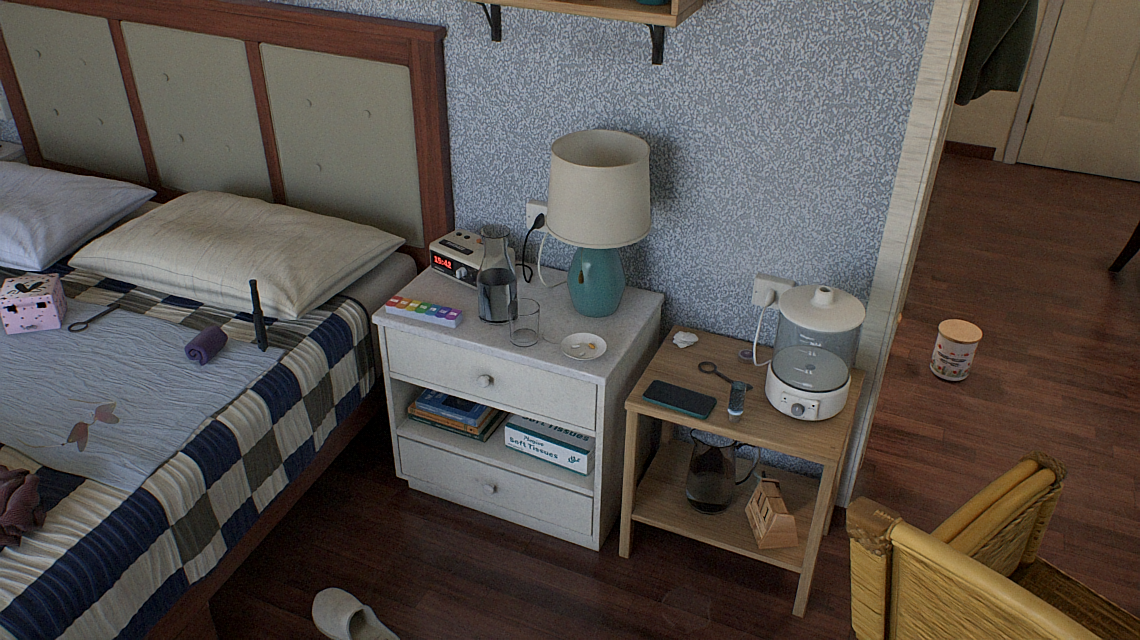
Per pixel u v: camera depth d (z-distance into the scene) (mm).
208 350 1976
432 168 2323
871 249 1996
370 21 2175
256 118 2489
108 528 1609
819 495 1953
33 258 2245
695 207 2120
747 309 2199
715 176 2060
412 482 2491
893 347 3095
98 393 1913
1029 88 4206
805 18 1812
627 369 2125
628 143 2064
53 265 2367
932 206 4006
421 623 2131
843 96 1857
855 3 1760
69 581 1529
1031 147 4343
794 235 2054
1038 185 4200
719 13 1875
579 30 2019
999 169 4348
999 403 2844
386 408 2795
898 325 3208
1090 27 4010
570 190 1941
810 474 2370
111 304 2192
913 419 2774
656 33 1943
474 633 2109
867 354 2116
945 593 1135
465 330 2113
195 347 1964
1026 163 4388
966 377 2956
